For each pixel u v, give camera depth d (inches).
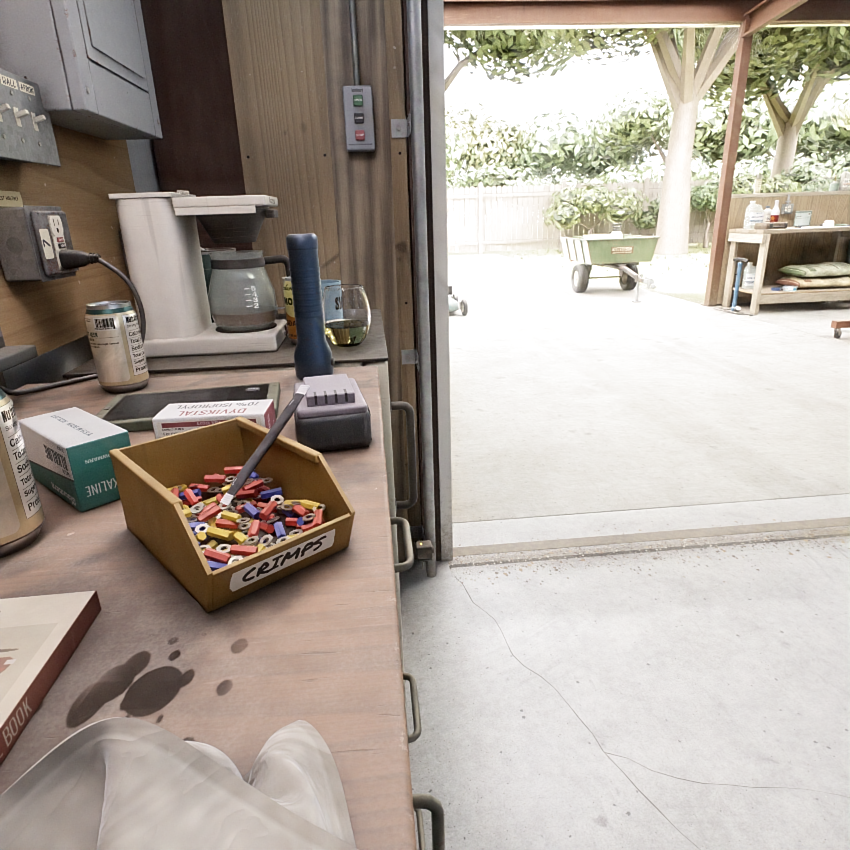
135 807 6.85
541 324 241.16
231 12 56.82
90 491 19.12
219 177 64.88
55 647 12.20
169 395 29.83
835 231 260.56
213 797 7.31
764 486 97.16
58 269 35.03
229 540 15.95
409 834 8.87
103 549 16.91
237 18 57.02
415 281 66.87
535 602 70.35
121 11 41.38
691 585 72.51
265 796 7.59
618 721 53.68
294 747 9.00
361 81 59.74
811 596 69.75
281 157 61.42
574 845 43.35
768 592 70.73
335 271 65.74
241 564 13.83
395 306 67.61
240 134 60.36
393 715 10.97
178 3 59.27
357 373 34.93
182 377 35.36
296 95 59.66
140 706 11.34
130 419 26.45
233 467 19.41
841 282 249.60
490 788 47.84
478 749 51.35
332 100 60.07
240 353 41.21
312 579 15.18
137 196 37.38
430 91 60.30
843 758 49.39
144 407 28.03
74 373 37.19
